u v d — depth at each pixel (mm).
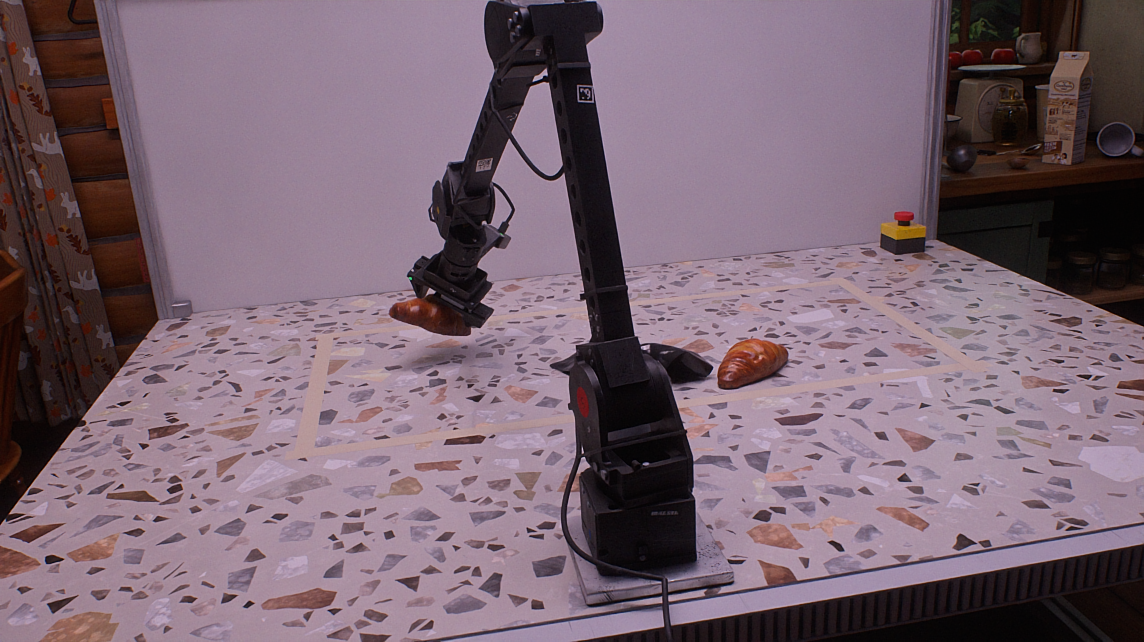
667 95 1867
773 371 1361
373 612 873
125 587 932
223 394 1414
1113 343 1407
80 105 2300
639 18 1810
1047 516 962
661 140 1894
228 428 1292
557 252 1929
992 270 1803
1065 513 965
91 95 2300
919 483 1043
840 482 1056
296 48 1715
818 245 2030
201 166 1750
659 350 1345
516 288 1865
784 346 1475
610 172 1896
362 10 1715
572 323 1640
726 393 1312
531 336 1587
